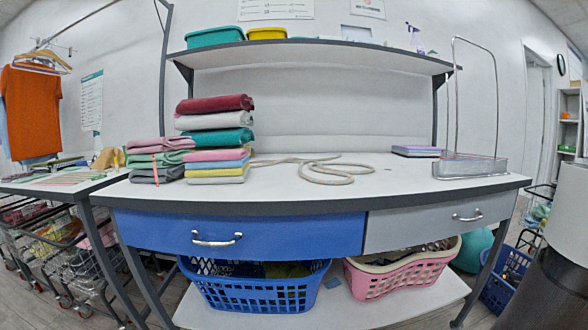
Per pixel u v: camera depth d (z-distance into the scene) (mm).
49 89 628
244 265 908
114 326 558
